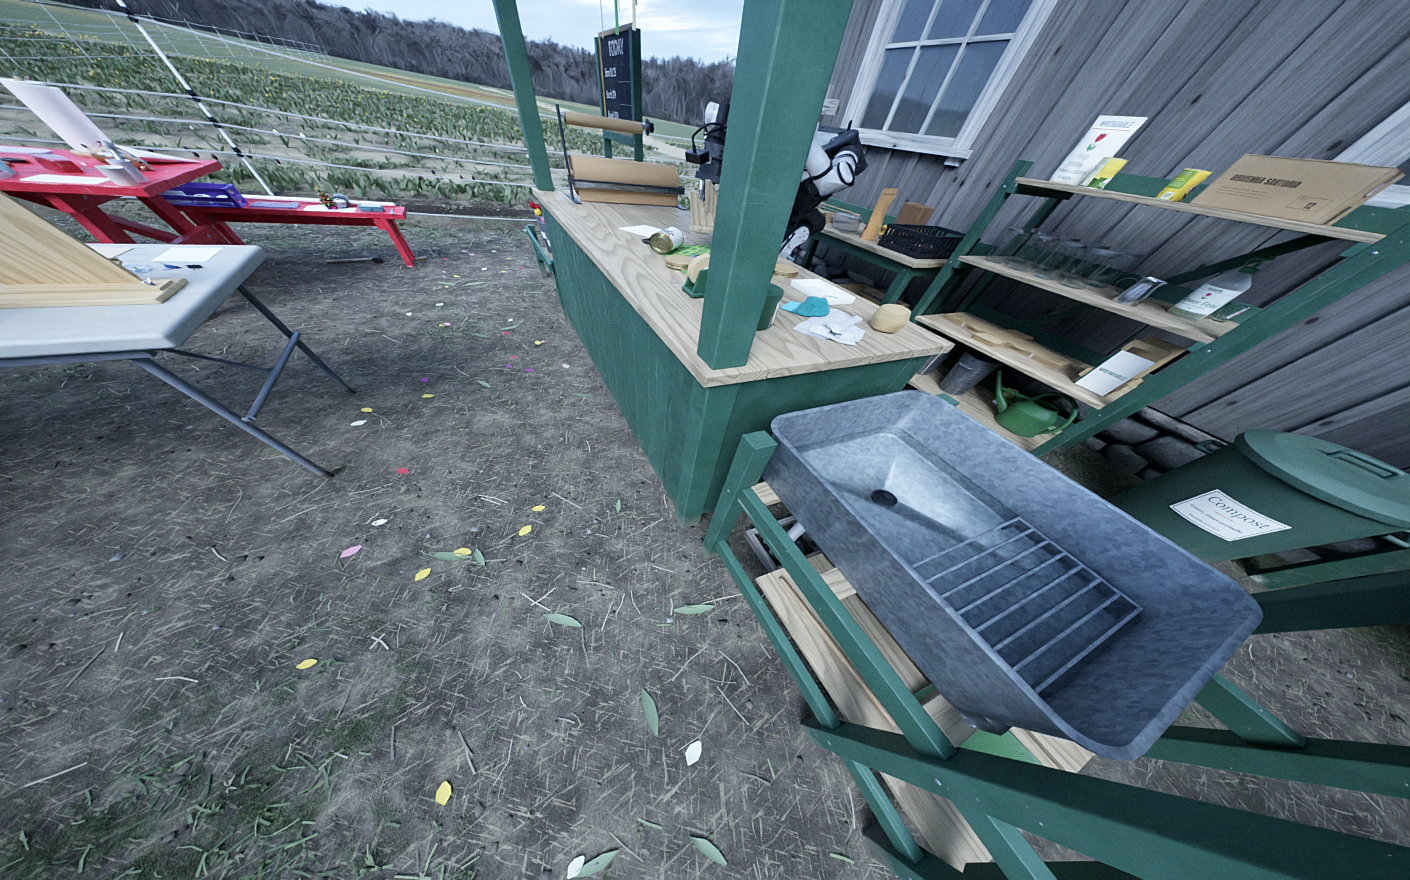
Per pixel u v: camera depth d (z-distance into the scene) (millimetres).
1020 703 400
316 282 2438
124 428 1349
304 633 931
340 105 11201
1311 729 1041
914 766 515
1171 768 930
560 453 1514
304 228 3205
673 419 946
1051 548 679
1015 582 601
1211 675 417
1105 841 301
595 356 1814
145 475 1214
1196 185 1210
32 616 891
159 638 888
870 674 564
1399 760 461
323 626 947
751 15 317
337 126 7678
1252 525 1185
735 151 393
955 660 468
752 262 479
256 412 1037
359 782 747
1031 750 763
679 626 1051
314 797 724
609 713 880
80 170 1531
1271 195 1035
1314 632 1287
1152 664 467
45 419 1338
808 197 1533
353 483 1286
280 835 684
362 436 1456
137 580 974
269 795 719
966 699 478
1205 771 934
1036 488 705
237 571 1023
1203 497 1266
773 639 916
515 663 935
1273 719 556
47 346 705
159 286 860
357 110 11182
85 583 957
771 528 715
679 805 776
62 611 906
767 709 924
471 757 794
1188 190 1221
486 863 688
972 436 784
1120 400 1380
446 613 1005
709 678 958
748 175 388
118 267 822
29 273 784
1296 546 1184
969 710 485
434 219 3692
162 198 1952
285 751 768
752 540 1251
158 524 1096
